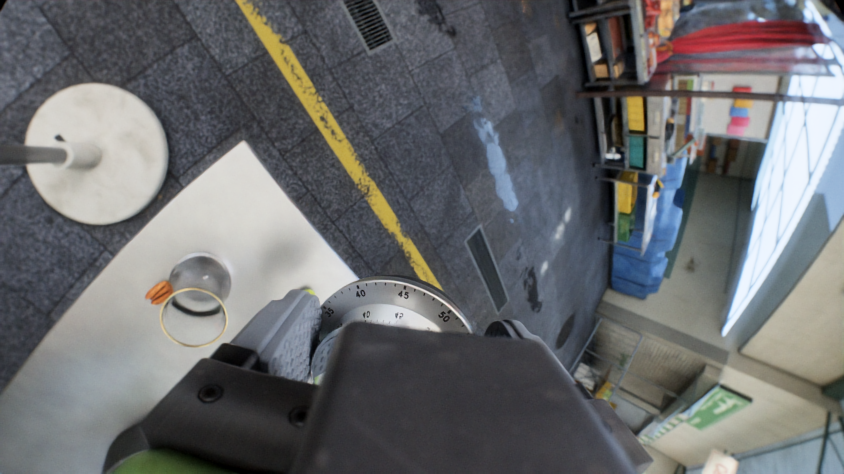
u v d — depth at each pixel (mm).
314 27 979
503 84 1754
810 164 1614
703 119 2676
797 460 2193
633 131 2425
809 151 1687
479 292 2215
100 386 180
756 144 4248
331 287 329
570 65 2240
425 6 1241
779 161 3191
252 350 59
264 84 945
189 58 745
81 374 167
